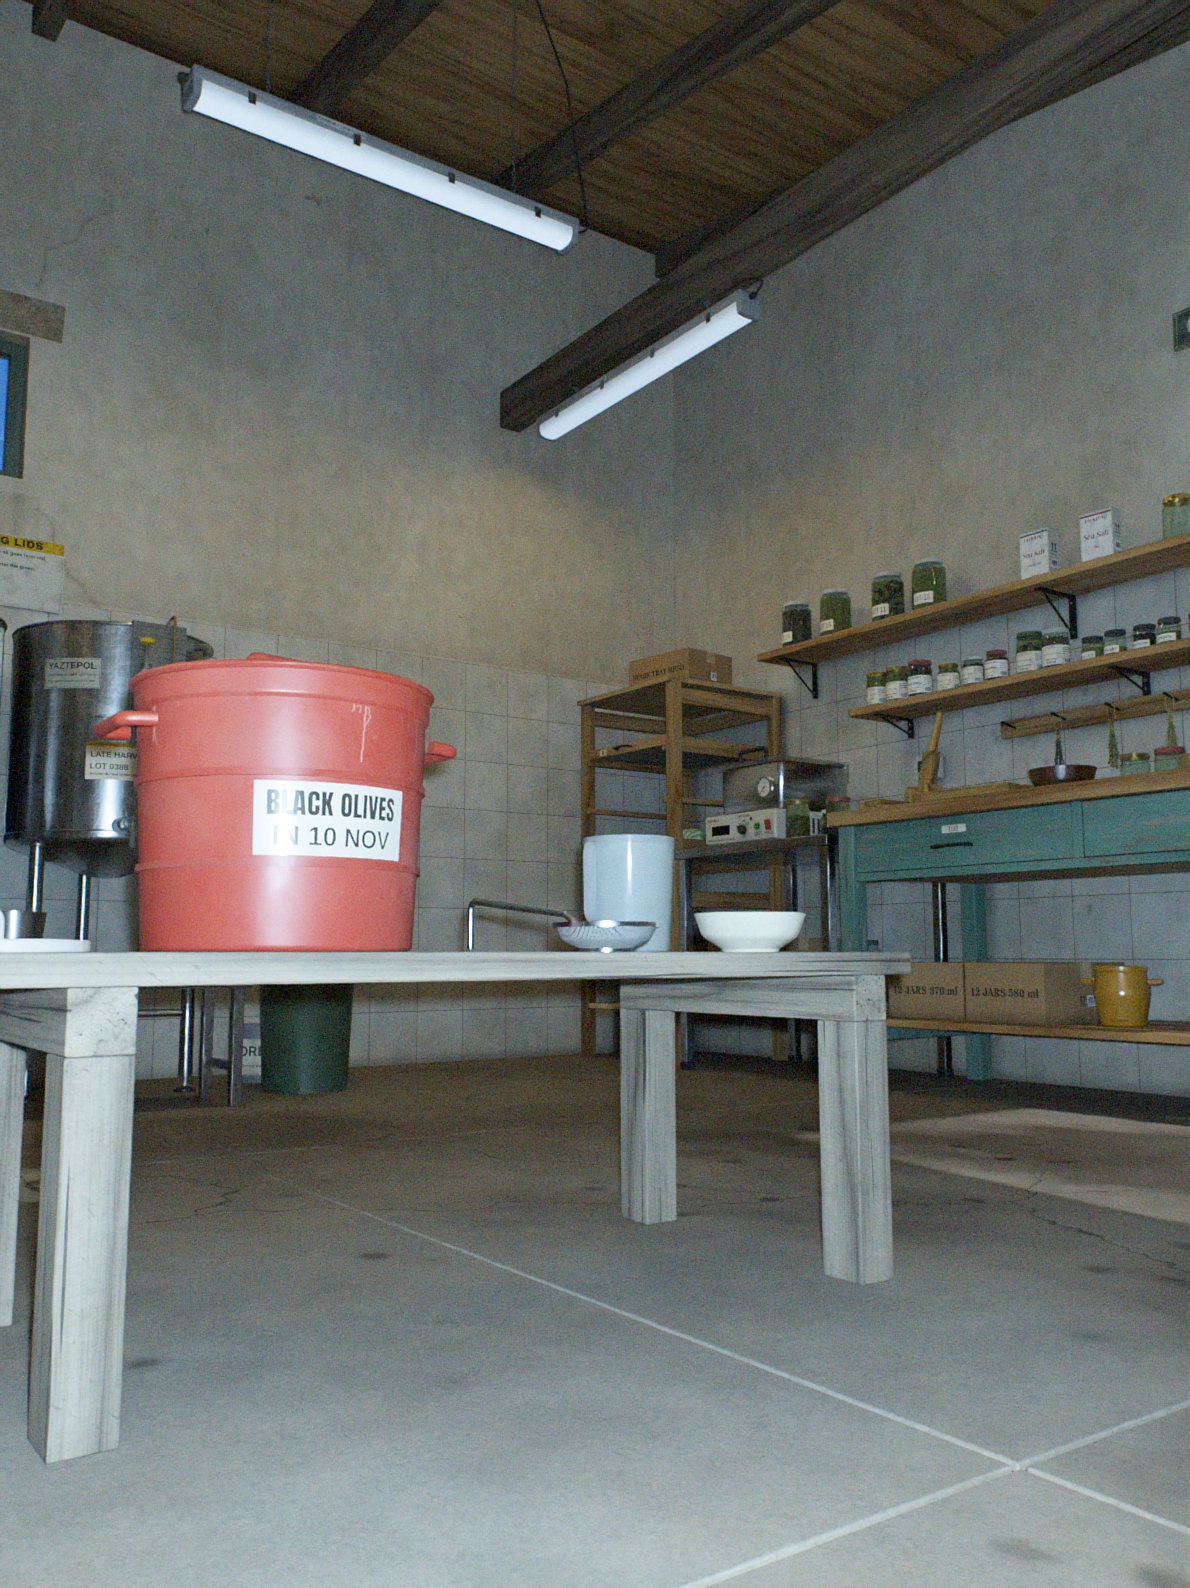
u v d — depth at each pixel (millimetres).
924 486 4669
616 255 5848
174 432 4556
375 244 5113
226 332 4706
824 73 4468
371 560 4961
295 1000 3840
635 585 5719
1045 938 4121
